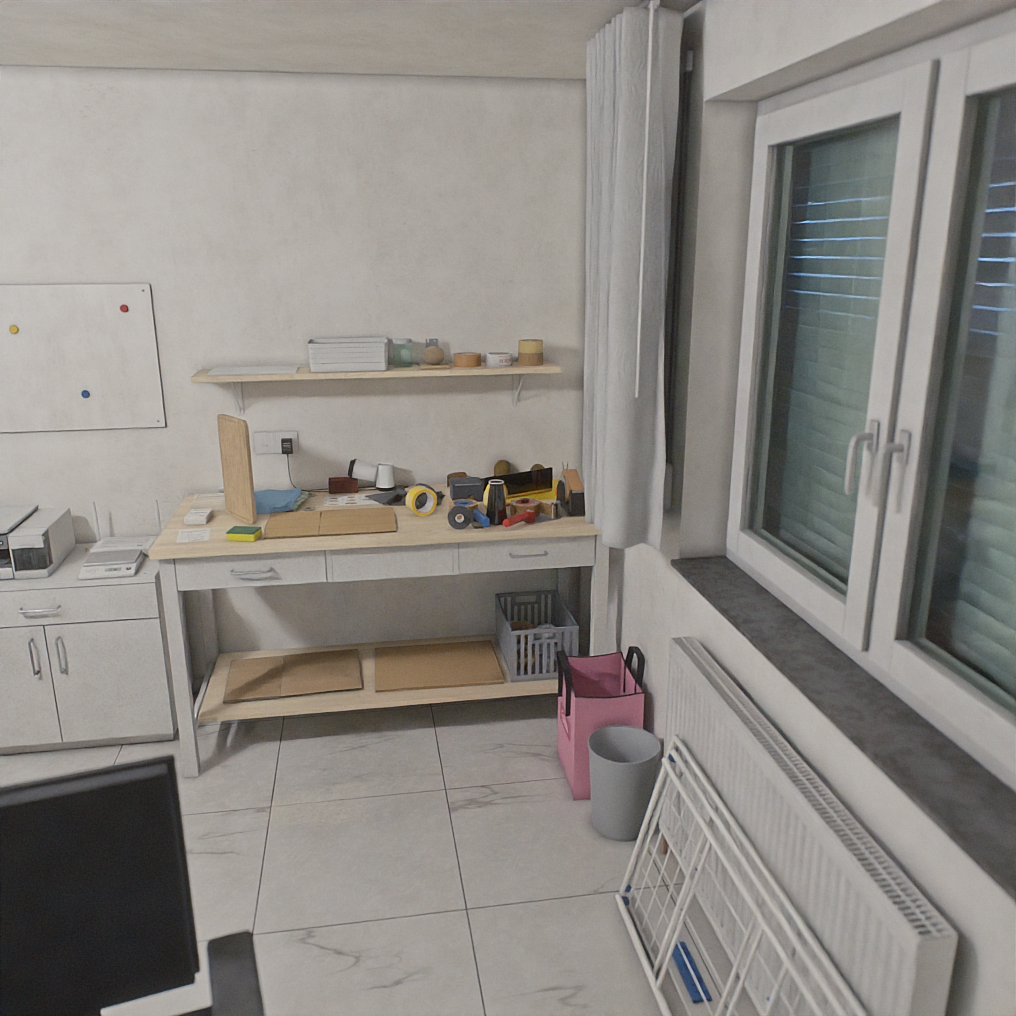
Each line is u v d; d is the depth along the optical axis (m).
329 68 3.158
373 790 3.116
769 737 2.011
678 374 2.626
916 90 1.673
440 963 2.358
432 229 3.464
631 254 2.421
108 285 3.322
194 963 1.663
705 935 2.449
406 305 3.528
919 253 1.689
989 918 1.395
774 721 2.110
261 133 3.273
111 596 3.190
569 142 3.456
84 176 3.219
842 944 1.661
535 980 2.301
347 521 3.193
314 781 3.171
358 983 2.295
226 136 3.257
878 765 1.628
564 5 2.362
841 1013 1.571
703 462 2.624
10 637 3.172
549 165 3.467
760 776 1.975
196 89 3.199
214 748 3.385
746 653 2.248
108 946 1.555
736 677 2.318
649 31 2.253
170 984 1.616
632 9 2.258
